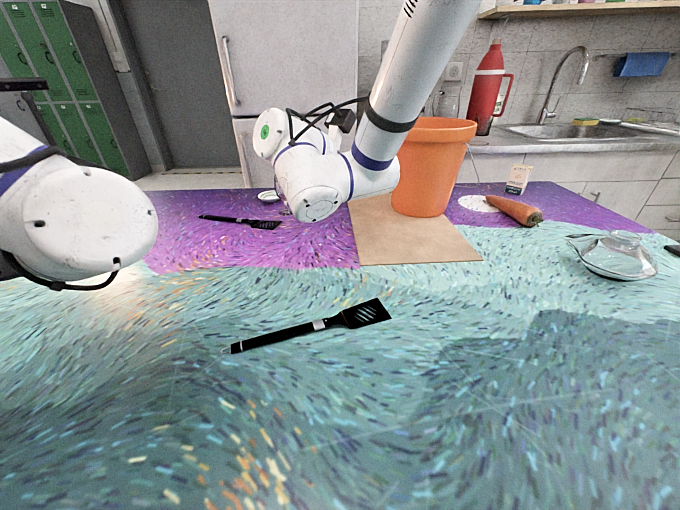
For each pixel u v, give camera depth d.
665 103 1.617
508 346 0.491
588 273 0.661
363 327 0.535
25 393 0.436
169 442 0.373
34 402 0.424
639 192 1.333
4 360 0.489
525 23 1.428
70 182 0.245
